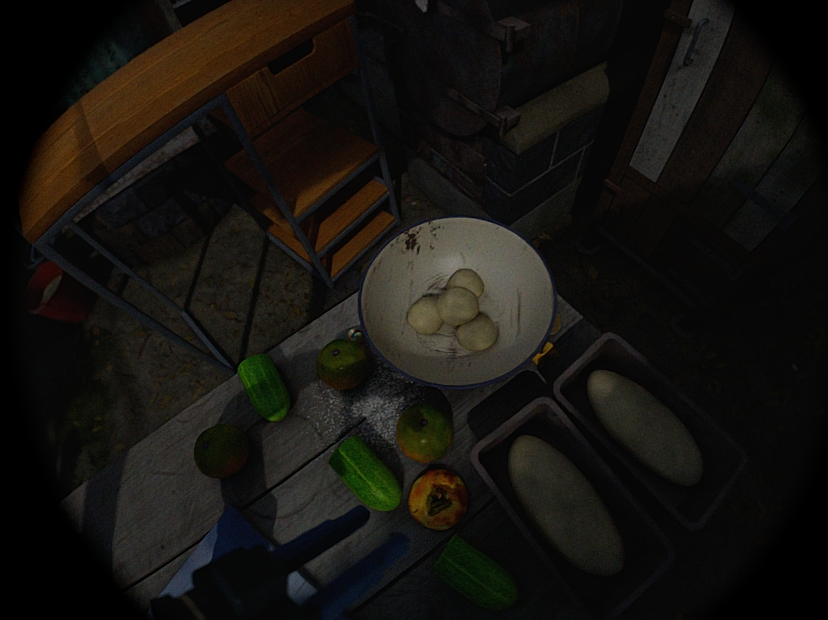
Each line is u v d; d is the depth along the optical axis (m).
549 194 1.506
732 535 1.073
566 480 0.435
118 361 1.592
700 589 1.009
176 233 1.786
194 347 1.231
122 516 0.507
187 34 1.013
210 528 0.497
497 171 1.284
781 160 0.798
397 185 1.965
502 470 0.507
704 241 1.138
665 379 0.480
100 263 1.905
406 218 1.843
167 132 0.807
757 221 0.946
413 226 0.606
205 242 1.893
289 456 0.542
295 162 1.412
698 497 0.436
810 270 1.465
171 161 1.569
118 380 1.545
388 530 0.485
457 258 0.643
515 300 0.597
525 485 0.448
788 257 1.418
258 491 0.520
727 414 1.271
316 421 0.565
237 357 1.555
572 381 0.552
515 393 0.561
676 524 0.452
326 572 0.463
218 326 1.638
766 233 0.941
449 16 0.937
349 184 1.638
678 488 0.471
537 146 1.194
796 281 1.499
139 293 1.772
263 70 0.904
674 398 0.477
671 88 0.941
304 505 0.507
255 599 0.187
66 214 0.713
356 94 2.281
